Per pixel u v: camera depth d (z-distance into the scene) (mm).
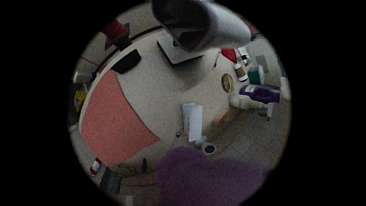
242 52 273
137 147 259
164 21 60
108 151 222
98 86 152
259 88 202
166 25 69
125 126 228
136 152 264
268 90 143
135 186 218
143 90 222
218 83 283
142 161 290
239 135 270
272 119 141
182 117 280
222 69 272
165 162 69
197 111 204
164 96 245
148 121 252
